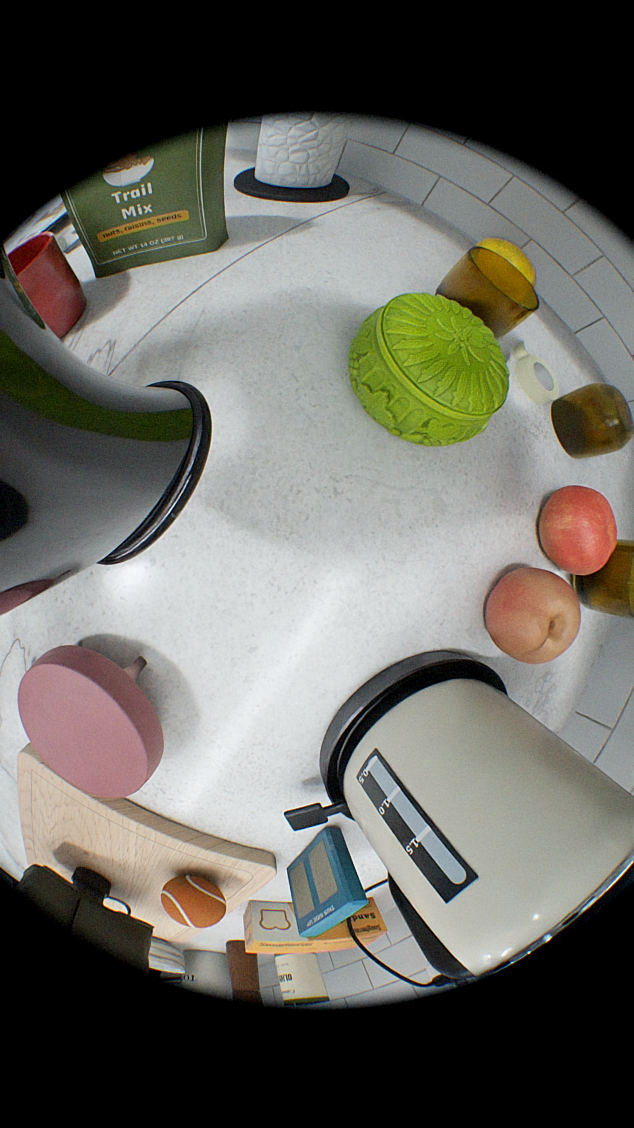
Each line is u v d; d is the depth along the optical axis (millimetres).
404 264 216
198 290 183
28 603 170
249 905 209
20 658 168
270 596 208
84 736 133
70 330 161
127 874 166
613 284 141
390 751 163
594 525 183
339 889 149
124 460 55
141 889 168
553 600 175
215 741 204
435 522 229
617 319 184
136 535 83
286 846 220
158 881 173
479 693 178
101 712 136
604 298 173
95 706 135
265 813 214
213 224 146
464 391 149
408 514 224
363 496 217
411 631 229
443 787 120
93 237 103
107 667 152
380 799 143
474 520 236
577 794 75
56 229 120
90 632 183
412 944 169
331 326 206
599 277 150
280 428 204
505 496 242
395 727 176
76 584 180
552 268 195
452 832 95
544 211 115
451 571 234
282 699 212
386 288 214
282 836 218
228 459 198
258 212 183
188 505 195
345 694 221
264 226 186
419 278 220
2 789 152
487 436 237
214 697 203
